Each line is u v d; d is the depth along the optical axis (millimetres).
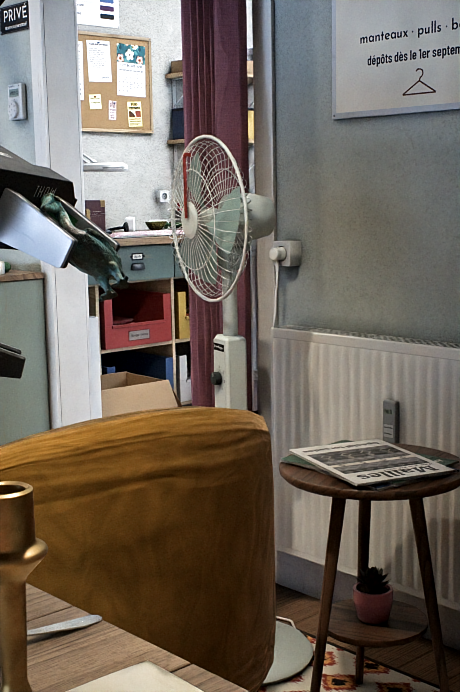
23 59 3564
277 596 2822
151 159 5812
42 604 889
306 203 2682
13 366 951
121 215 5711
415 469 1965
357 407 2497
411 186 2432
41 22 3442
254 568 1605
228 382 2319
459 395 2274
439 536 2358
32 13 3467
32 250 659
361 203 2548
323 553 2634
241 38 2665
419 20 2347
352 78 2507
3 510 554
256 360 5080
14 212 663
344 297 2624
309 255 2695
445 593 2369
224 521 1529
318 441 2606
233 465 1541
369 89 2474
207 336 2862
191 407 1529
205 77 2739
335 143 2587
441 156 2361
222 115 2716
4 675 578
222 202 2305
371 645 2006
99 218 4632
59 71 3506
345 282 2616
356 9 2474
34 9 3456
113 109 5587
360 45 2478
